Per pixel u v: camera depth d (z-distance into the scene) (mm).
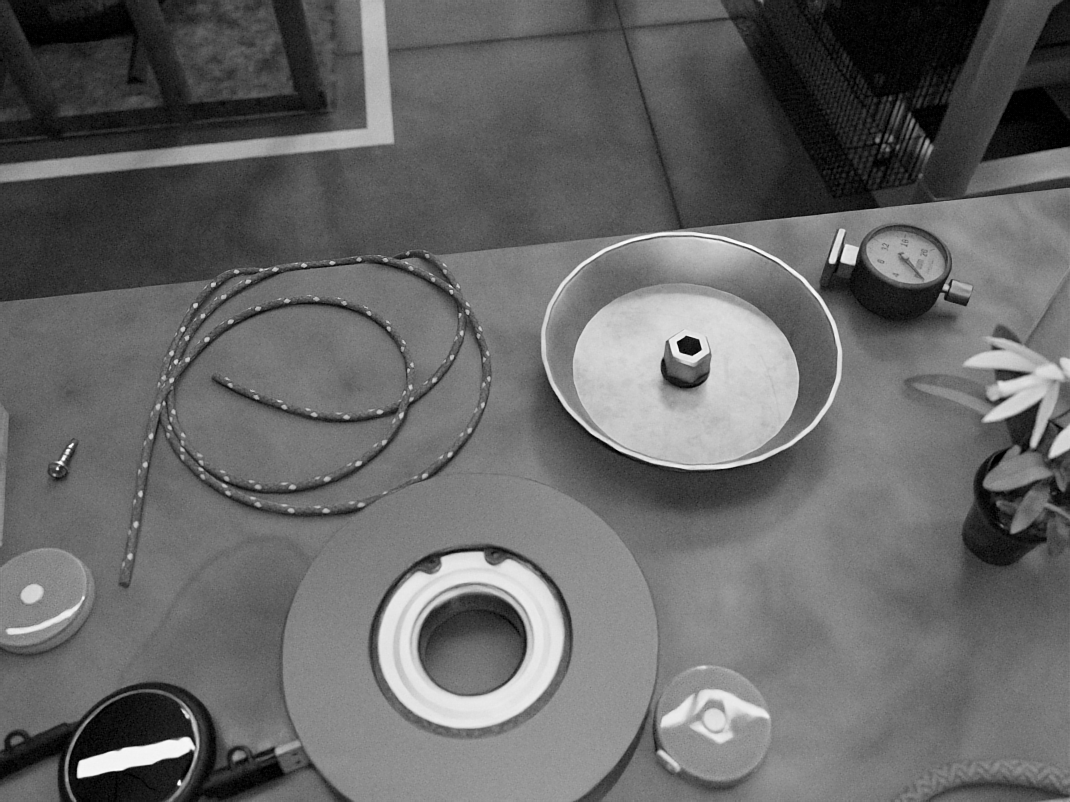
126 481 508
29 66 1874
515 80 2090
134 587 475
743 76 2086
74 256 1822
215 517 495
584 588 431
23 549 487
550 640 425
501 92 2069
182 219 1872
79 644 459
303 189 1913
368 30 2194
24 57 1857
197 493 503
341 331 562
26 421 530
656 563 478
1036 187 1805
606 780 418
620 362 540
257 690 445
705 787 419
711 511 493
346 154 1968
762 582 471
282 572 478
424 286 580
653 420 518
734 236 599
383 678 413
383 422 526
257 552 484
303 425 526
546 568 437
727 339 547
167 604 469
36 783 424
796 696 440
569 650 419
